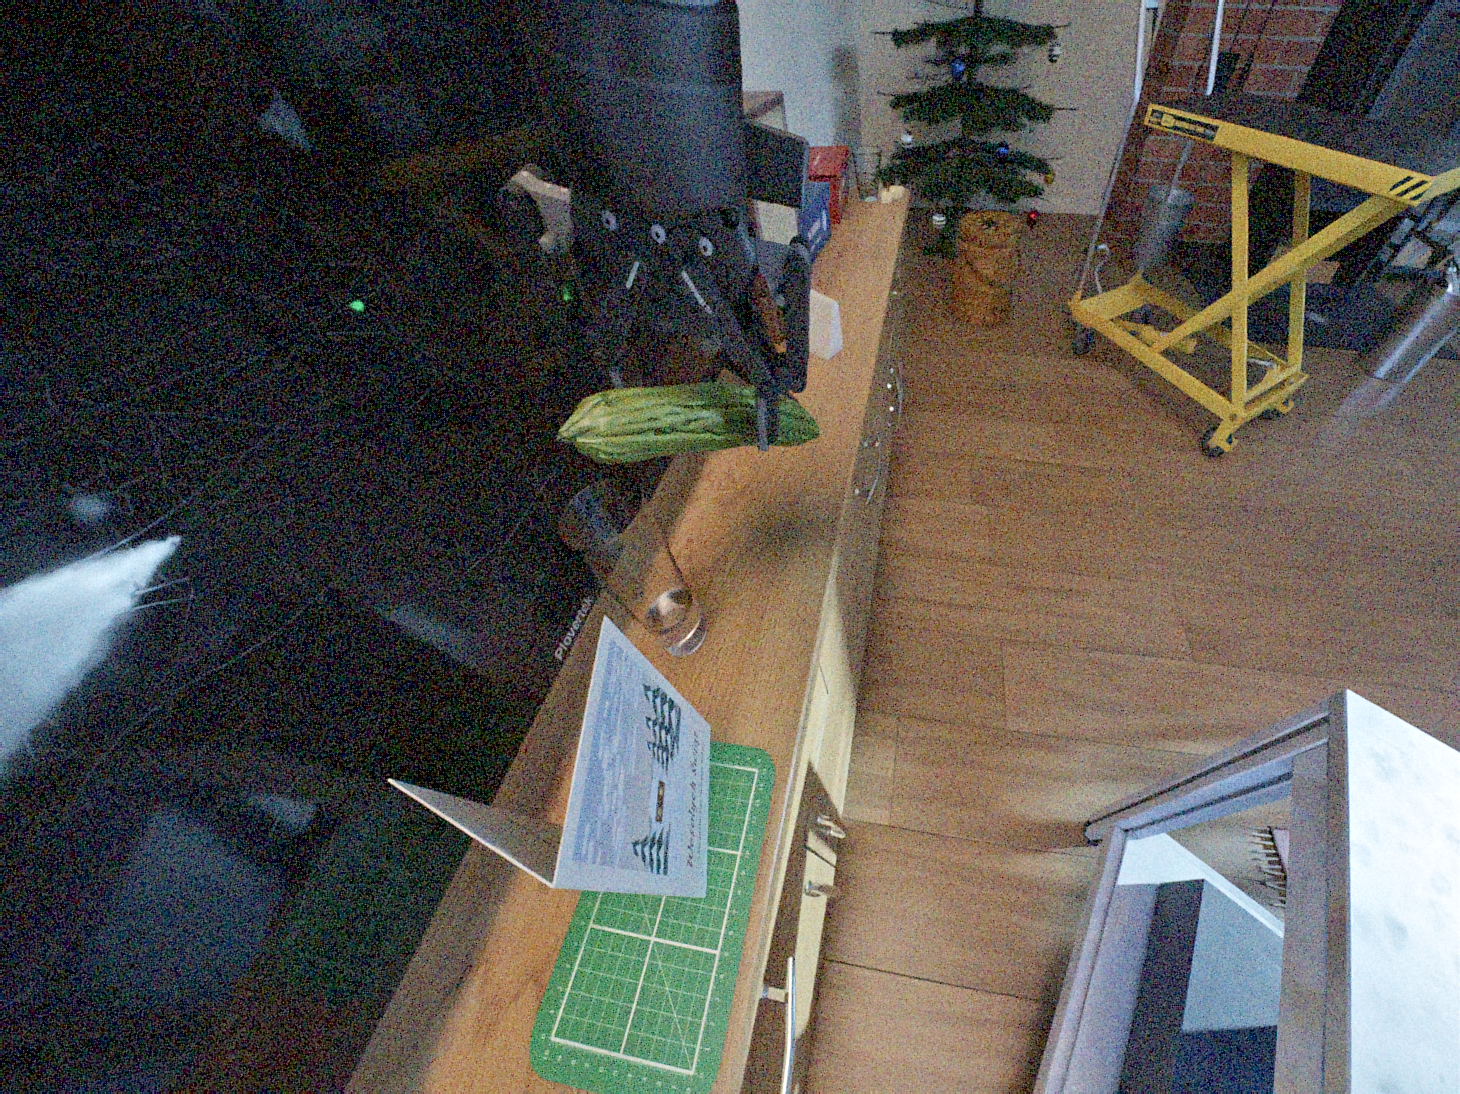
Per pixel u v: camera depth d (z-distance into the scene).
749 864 0.272
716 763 0.307
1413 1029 0.210
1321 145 0.820
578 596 0.300
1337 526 1.104
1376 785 0.274
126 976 0.120
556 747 0.317
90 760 0.113
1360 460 1.245
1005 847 0.729
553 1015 0.232
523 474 0.248
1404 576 1.011
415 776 0.200
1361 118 0.974
